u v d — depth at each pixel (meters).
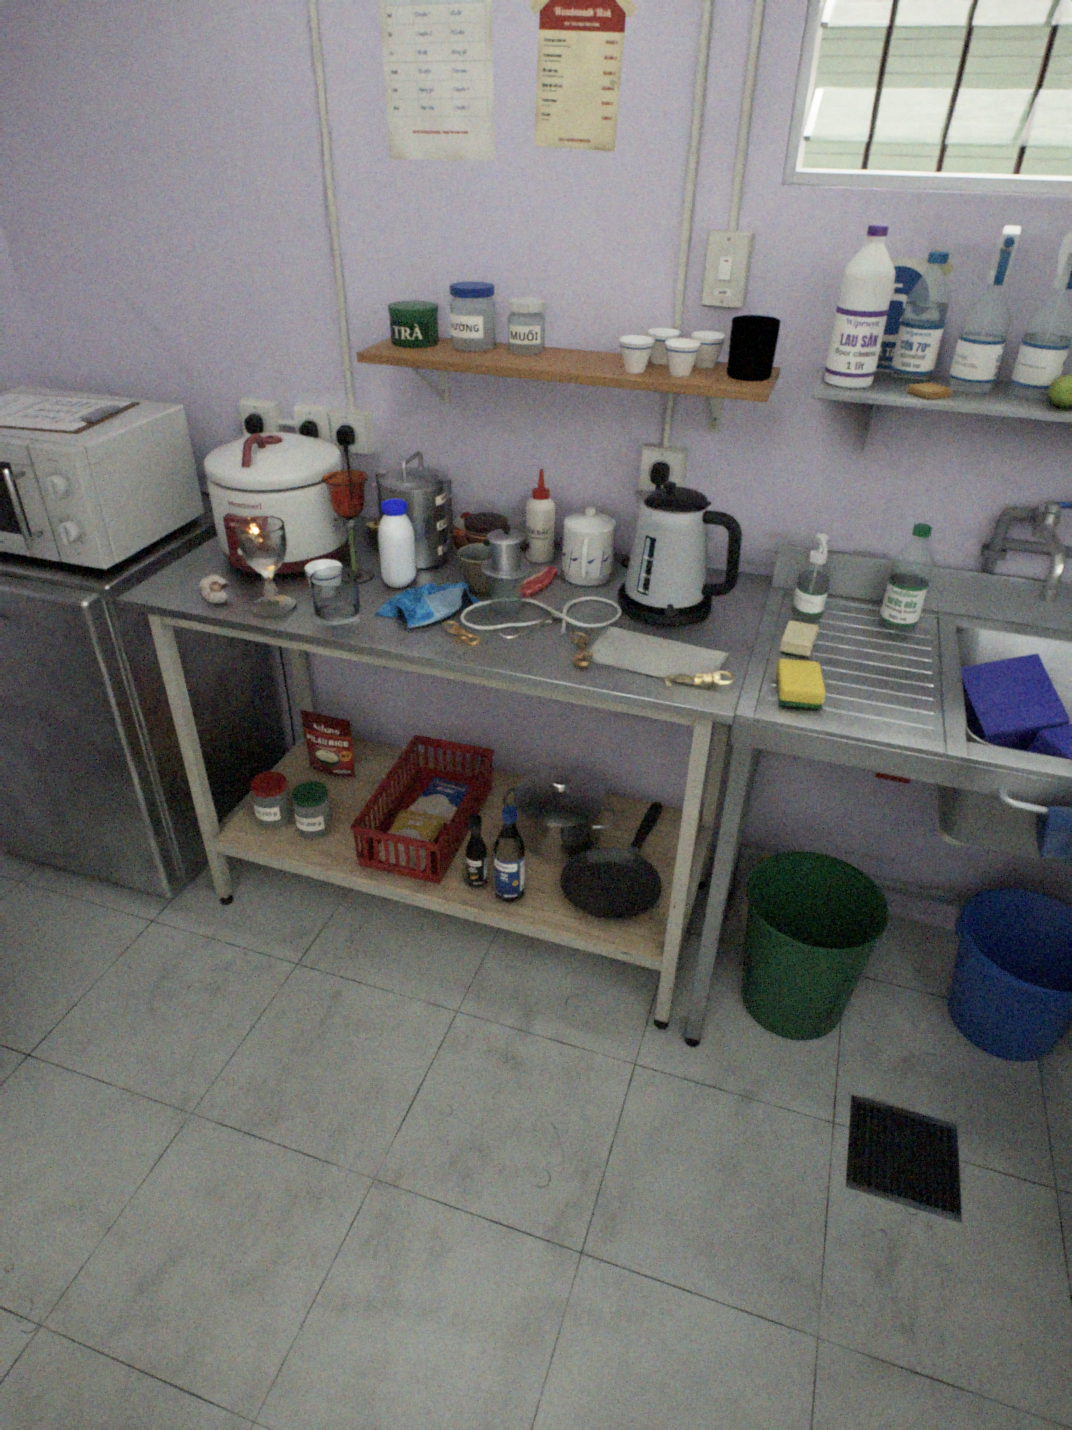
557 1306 1.529
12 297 2.130
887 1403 1.421
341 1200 1.672
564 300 1.759
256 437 1.773
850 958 1.793
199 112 1.796
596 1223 1.643
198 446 2.212
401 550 1.782
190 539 2.048
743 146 1.521
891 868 2.202
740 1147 1.766
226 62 1.731
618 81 1.544
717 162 1.559
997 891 1.986
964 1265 1.591
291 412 2.081
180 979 2.086
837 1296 1.547
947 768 1.408
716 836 2.324
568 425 1.886
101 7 1.753
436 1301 1.534
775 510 1.839
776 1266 1.586
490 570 1.711
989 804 1.474
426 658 1.618
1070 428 1.596
